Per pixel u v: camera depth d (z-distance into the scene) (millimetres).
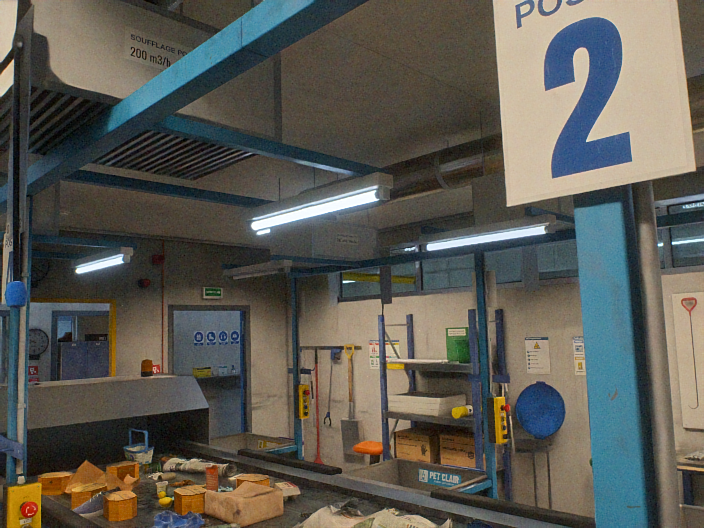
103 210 4811
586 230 470
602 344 455
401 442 5315
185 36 1293
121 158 1539
